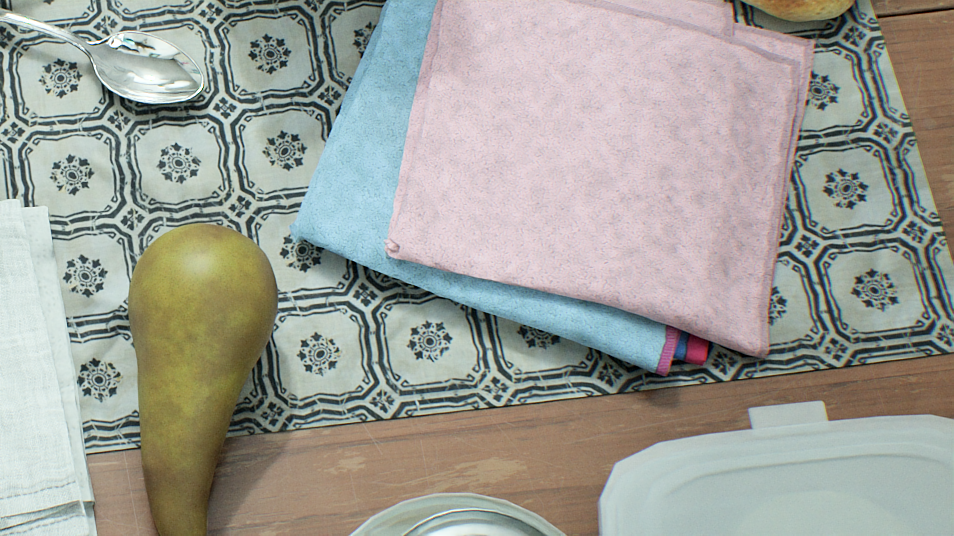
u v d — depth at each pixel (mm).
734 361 996
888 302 1007
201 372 944
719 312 989
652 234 996
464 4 1037
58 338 994
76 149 1038
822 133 1039
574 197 1001
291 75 1051
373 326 1004
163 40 1048
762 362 996
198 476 947
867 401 990
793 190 1028
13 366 988
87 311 1007
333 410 988
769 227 1016
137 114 1044
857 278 1011
